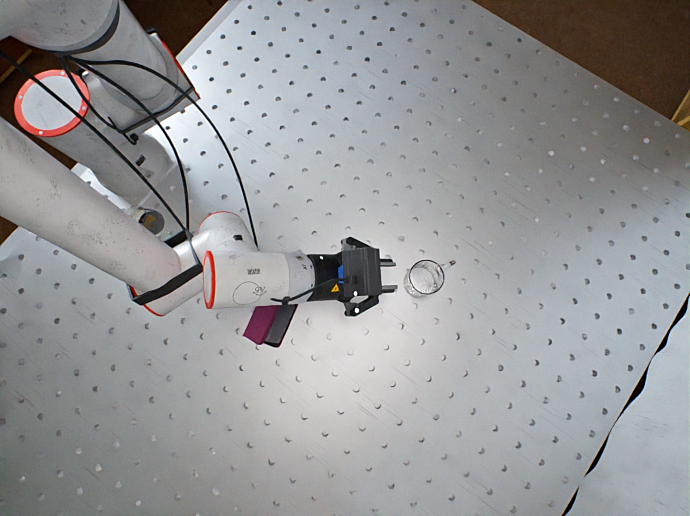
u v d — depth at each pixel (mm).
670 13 1684
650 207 755
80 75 557
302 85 806
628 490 580
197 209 756
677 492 516
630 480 590
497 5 1691
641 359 701
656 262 734
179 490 661
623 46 1654
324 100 800
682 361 637
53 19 268
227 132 787
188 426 680
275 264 486
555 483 662
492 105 797
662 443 575
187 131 787
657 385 665
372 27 833
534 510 654
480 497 658
